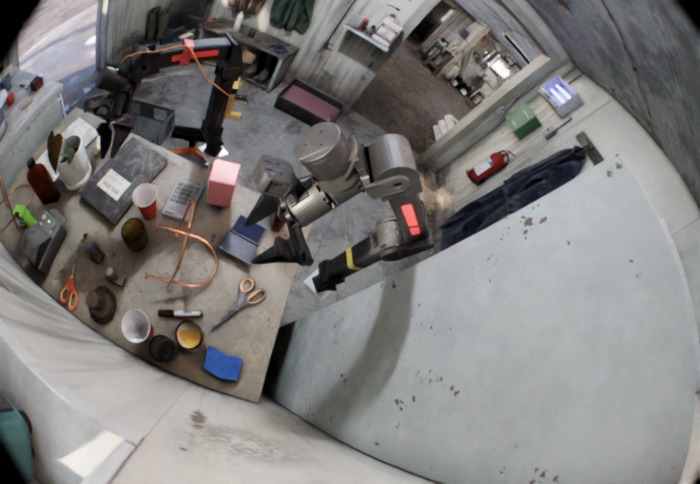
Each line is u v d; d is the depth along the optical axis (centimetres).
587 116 123.6
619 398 9.7
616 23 31.1
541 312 20.5
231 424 29.5
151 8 102.1
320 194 32.9
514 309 23.6
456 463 19.6
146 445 10.8
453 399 24.9
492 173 212.6
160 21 115.3
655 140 65.9
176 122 146.0
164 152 67.9
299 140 28.4
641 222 12.7
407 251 52.5
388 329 42.4
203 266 65.4
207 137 66.9
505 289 25.7
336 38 180.9
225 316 63.0
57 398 6.2
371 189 31.7
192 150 140.0
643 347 9.6
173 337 53.4
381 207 229.2
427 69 568.7
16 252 22.5
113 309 44.4
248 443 23.7
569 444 11.5
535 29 123.4
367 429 34.3
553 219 22.8
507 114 211.0
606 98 104.9
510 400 19.0
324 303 164.3
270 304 72.8
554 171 139.4
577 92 122.7
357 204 214.2
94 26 90.1
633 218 13.6
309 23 164.9
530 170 159.5
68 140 35.0
